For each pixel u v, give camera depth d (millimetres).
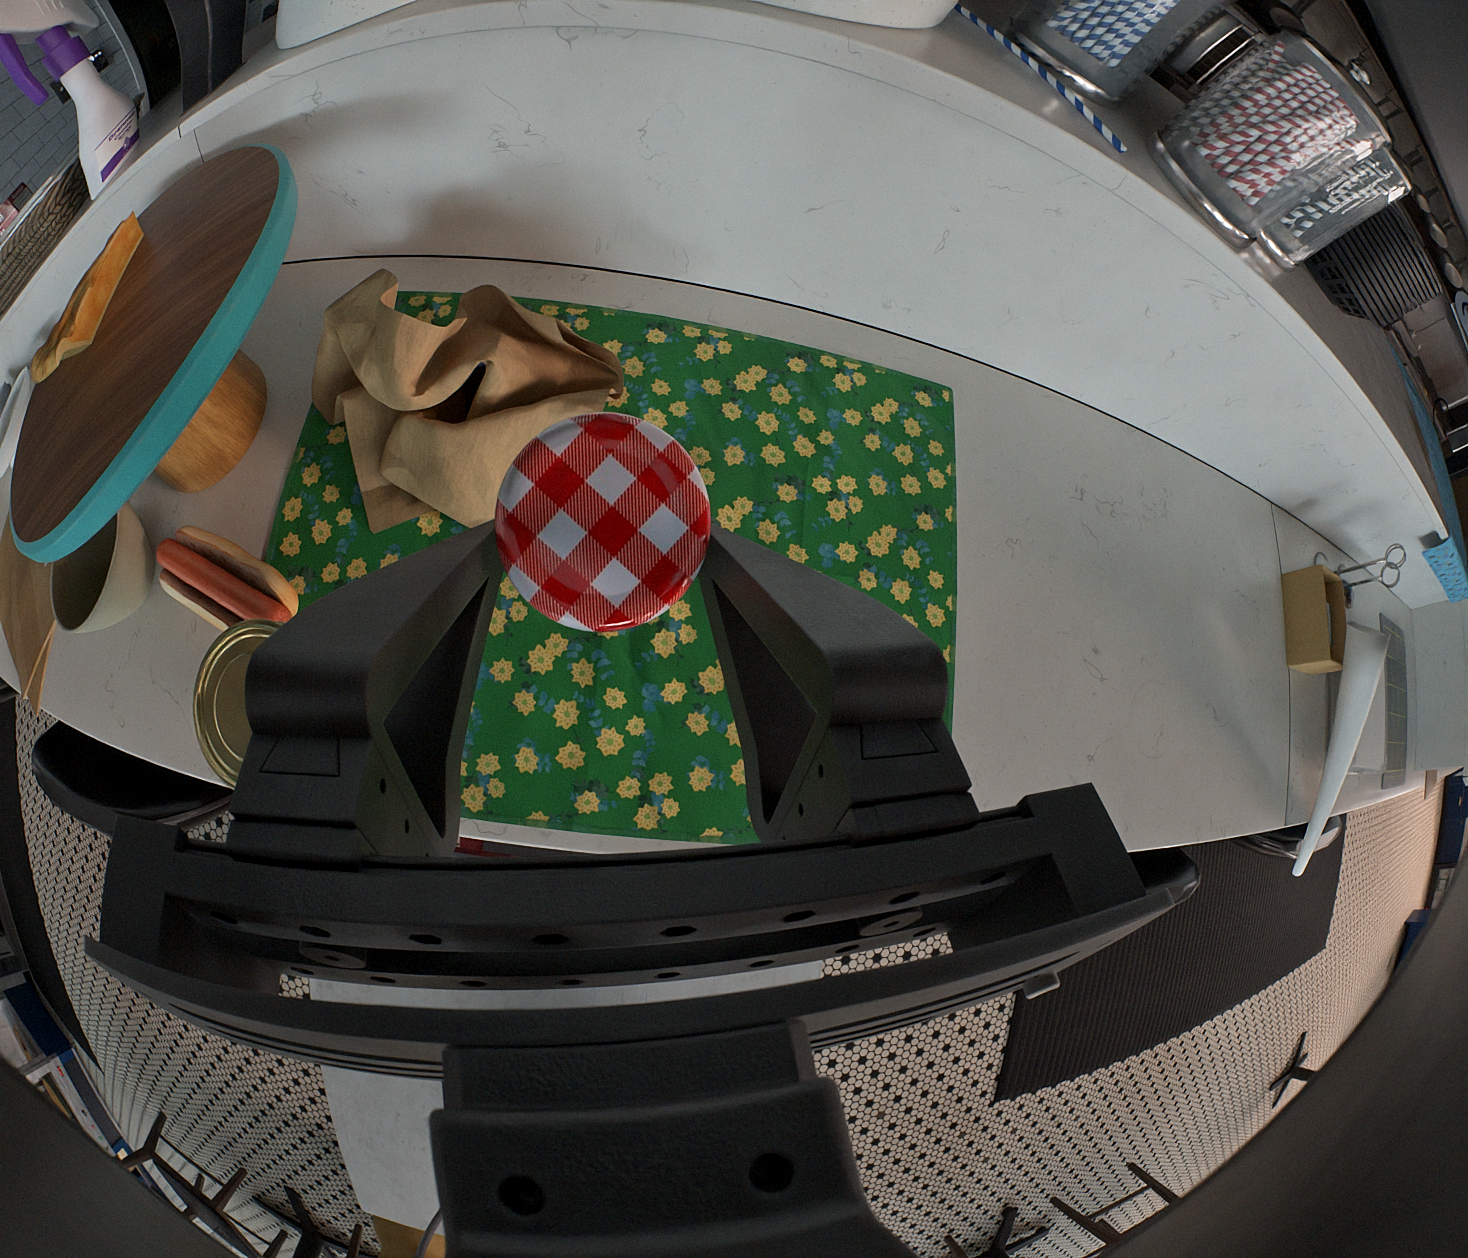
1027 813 79
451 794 99
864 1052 1222
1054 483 424
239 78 94
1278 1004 1653
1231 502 494
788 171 270
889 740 81
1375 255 185
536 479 110
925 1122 1226
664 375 358
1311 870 1766
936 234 303
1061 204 255
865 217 299
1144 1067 1417
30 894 514
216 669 177
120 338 131
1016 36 202
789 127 239
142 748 240
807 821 89
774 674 122
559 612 116
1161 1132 1413
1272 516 519
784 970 469
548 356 322
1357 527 503
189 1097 700
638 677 328
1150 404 425
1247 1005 1585
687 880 63
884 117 224
